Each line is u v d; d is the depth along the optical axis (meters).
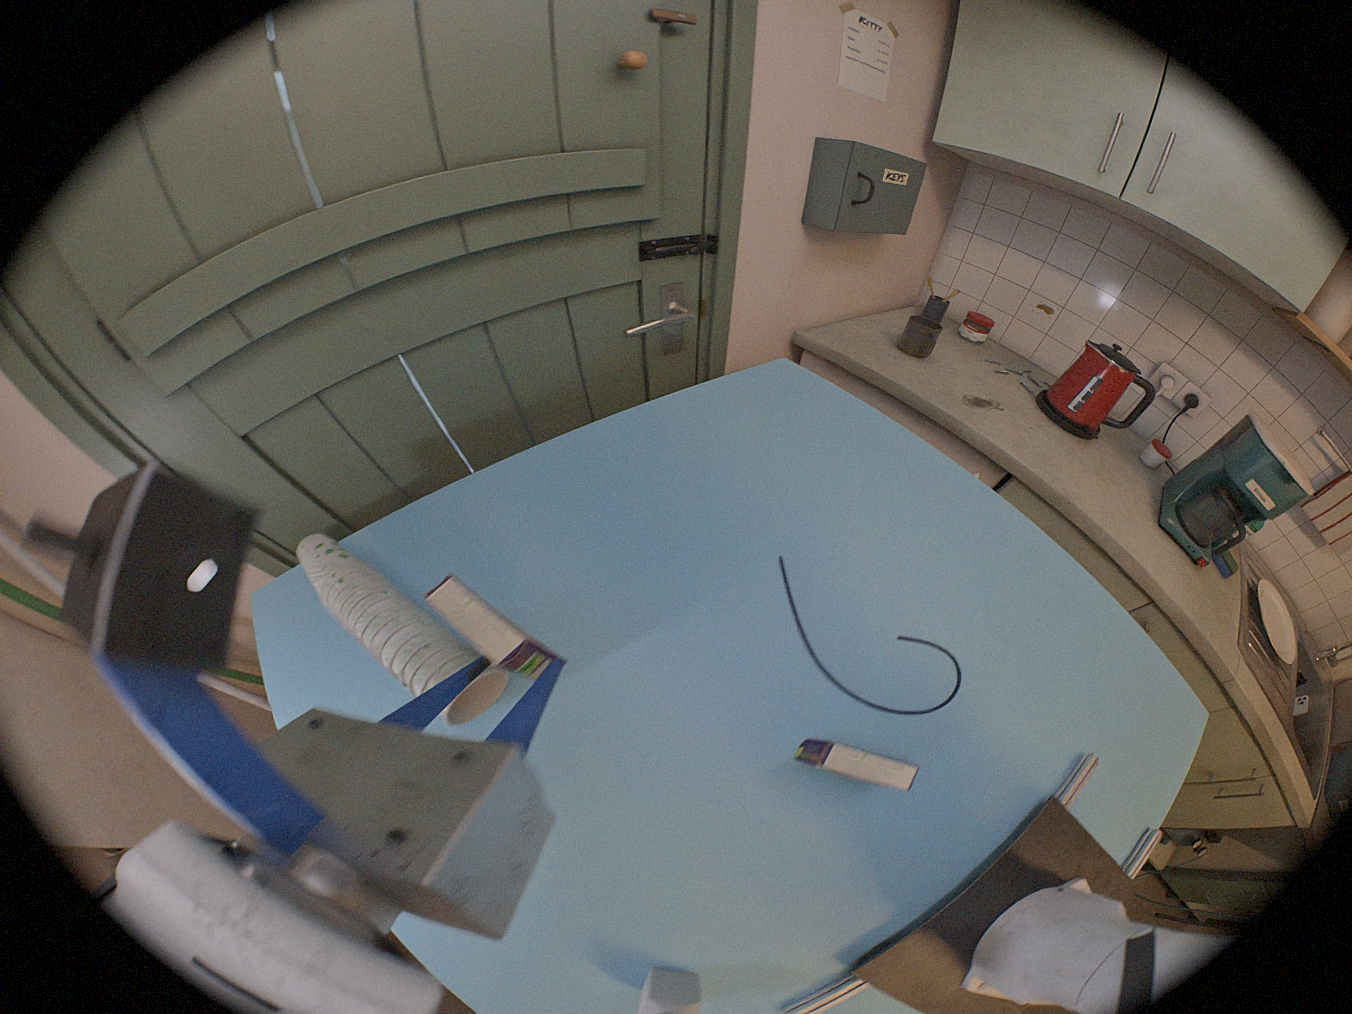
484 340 0.472
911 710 0.342
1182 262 0.325
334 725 0.119
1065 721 0.311
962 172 0.572
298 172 0.144
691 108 0.286
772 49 0.208
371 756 0.104
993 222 0.639
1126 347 0.588
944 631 0.394
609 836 0.269
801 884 0.235
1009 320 0.819
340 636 0.372
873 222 0.537
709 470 0.531
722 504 0.497
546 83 0.185
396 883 0.055
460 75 0.137
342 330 0.327
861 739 0.327
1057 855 0.193
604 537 0.465
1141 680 0.324
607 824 0.277
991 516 0.494
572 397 0.659
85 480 0.161
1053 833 0.212
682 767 0.314
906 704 0.346
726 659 0.381
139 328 0.132
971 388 0.709
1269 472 0.249
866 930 0.192
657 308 0.586
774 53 0.216
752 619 0.407
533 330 0.506
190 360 0.205
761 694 0.359
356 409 0.425
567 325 0.532
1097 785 0.251
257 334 0.247
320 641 0.364
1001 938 0.131
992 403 0.681
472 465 0.640
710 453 0.550
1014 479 0.615
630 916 0.214
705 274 0.569
